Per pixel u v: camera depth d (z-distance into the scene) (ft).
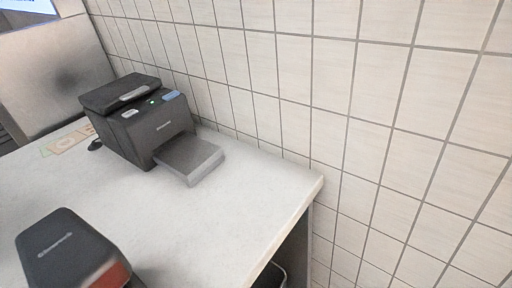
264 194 1.498
